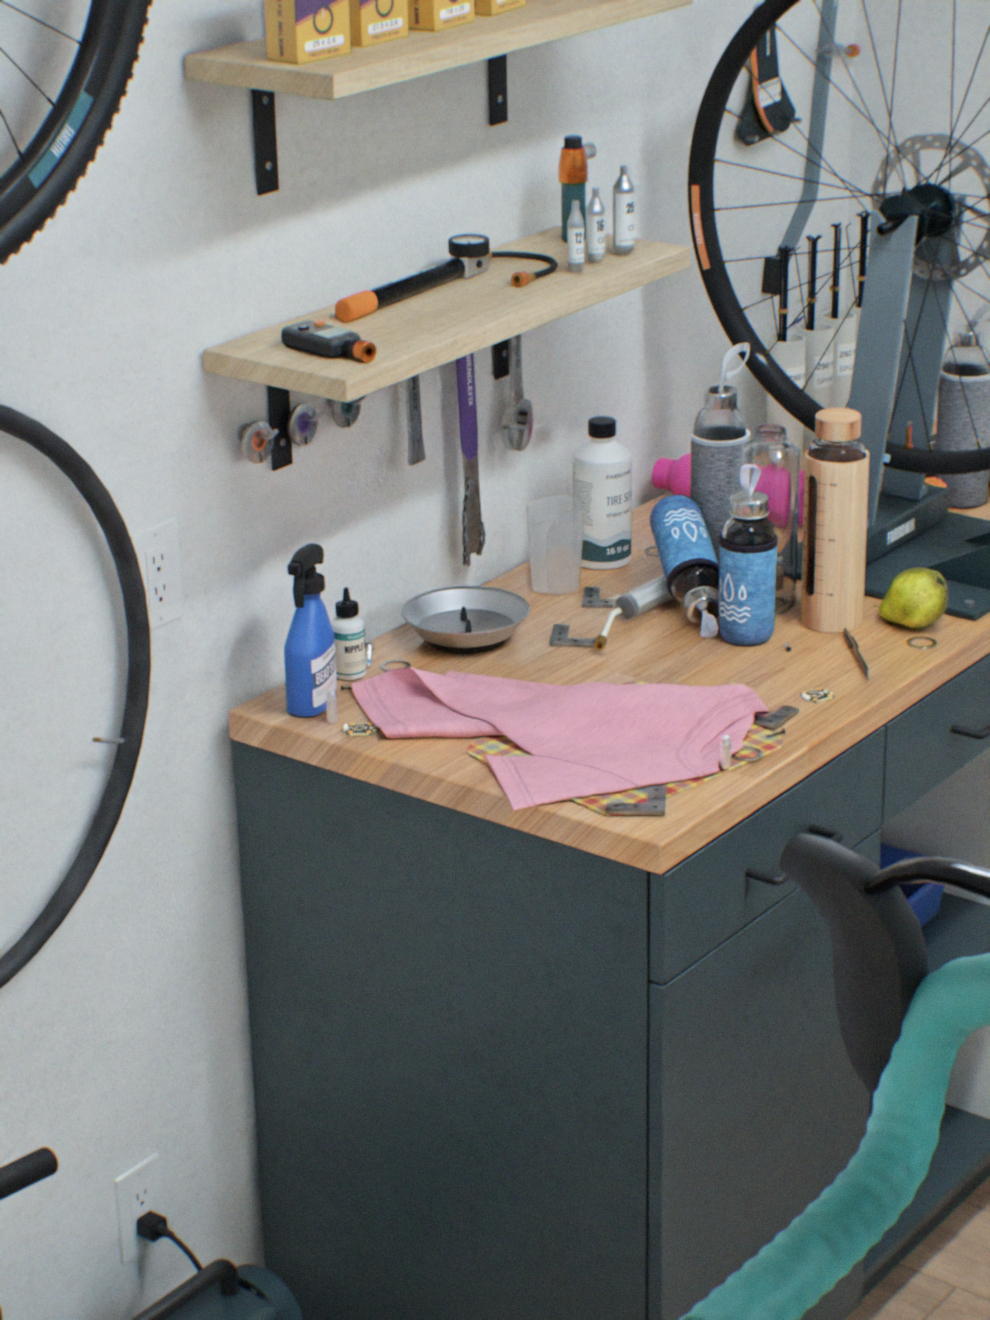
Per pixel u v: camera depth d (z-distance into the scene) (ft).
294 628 9.904
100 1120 10.122
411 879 9.783
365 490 10.534
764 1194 10.188
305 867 10.103
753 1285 3.485
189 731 10.025
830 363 12.506
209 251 9.528
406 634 10.690
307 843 10.054
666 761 9.515
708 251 11.412
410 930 9.873
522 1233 10.042
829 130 12.704
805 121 12.515
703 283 11.463
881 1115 3.765
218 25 9.309
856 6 12.628
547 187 11.035
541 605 10.939
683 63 11.614
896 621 10.610
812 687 10.139
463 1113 10.022
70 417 9.168
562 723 9.732
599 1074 9.533
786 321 12.299
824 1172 10.562
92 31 8.456
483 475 11.132
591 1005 9.447
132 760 9.636
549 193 11.055
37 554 9.190
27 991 9.643
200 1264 10.345
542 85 10.853
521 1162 9.920
